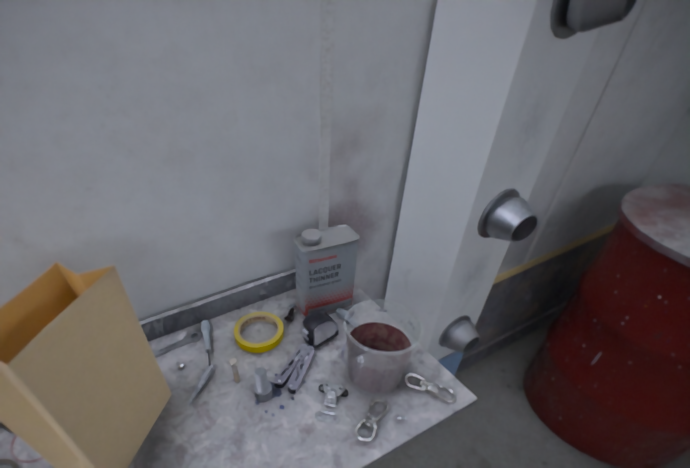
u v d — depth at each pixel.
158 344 0.727
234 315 0.784
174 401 0.626
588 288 1.257
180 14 0.483
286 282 0.822
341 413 0.599
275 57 0.569
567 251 1.541
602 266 1.201
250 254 0.765
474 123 0.695
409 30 0.648
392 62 0.668
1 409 0.416
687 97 1.277
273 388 0.640
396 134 0.766
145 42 0.483
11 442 0.577
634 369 1.143
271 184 0.694
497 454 1.429
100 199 0.566
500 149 0.719
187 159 0.594
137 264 0.657
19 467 0.547
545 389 1.479
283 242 0.788
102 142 0.524
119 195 0.576
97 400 0.462
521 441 1.466
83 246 0.595
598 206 1.442
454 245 0.856
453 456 1.429
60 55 0.451
